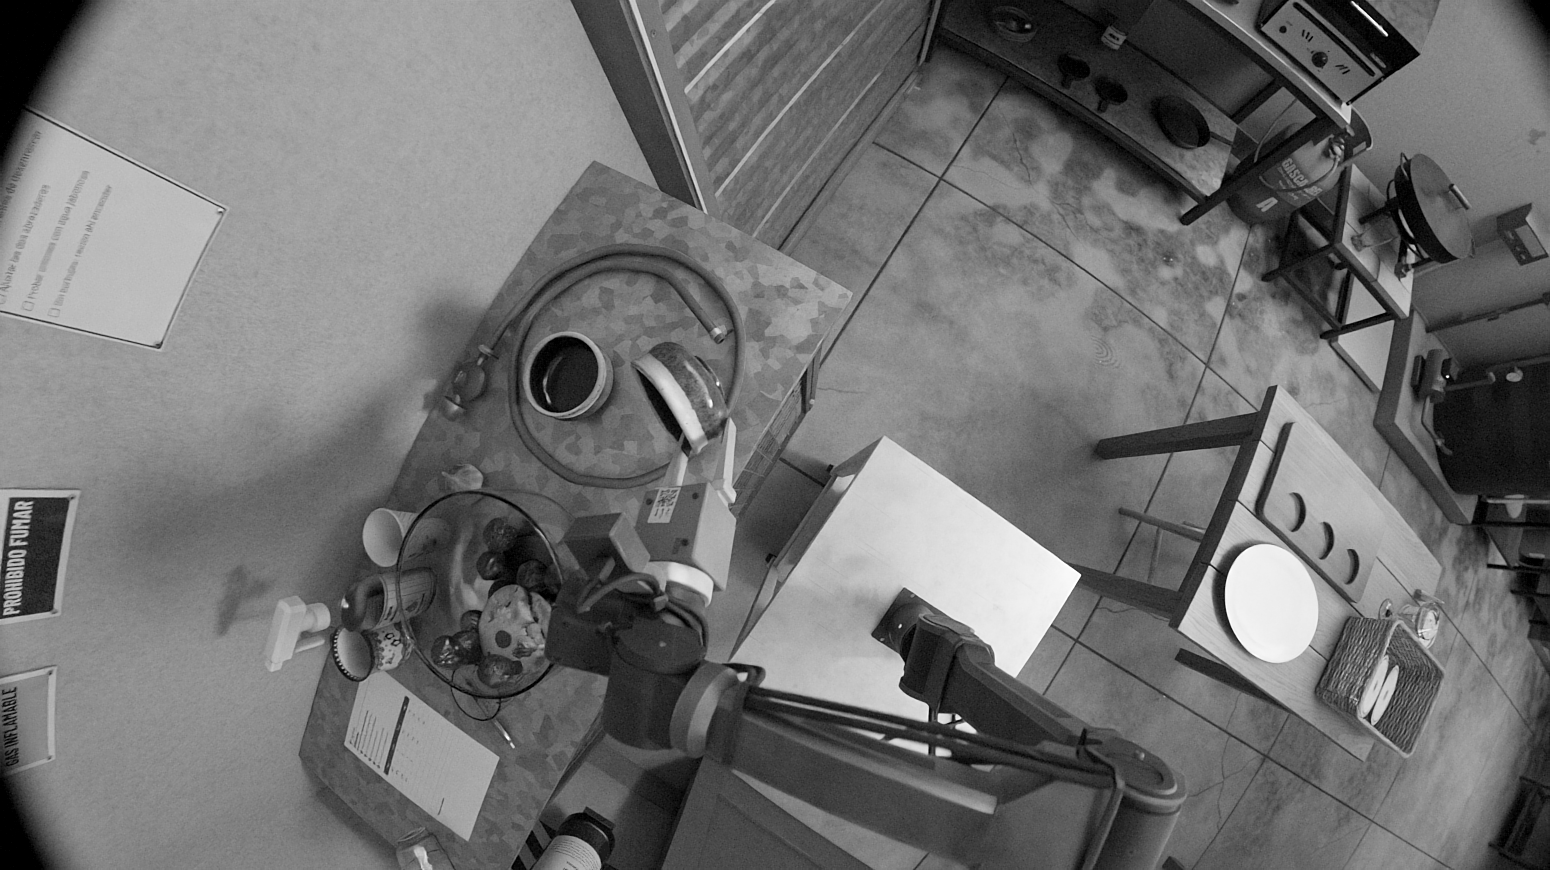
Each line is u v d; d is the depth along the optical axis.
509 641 0.513
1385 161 1.127
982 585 0.603
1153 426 1.564
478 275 0.595
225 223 0.257
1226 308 1.589
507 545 0.559
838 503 0.609
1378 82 0.692
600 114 0.609
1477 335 1.273
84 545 0.220
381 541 0.552
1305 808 1.484
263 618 0.472
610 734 0.249
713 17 0.604
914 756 0.220
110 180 0.155
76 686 0.222
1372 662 0.667
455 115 0.412
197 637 0.371
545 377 0.625
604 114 0.616
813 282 0.649
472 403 0.642
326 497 0.518
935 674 0.437
